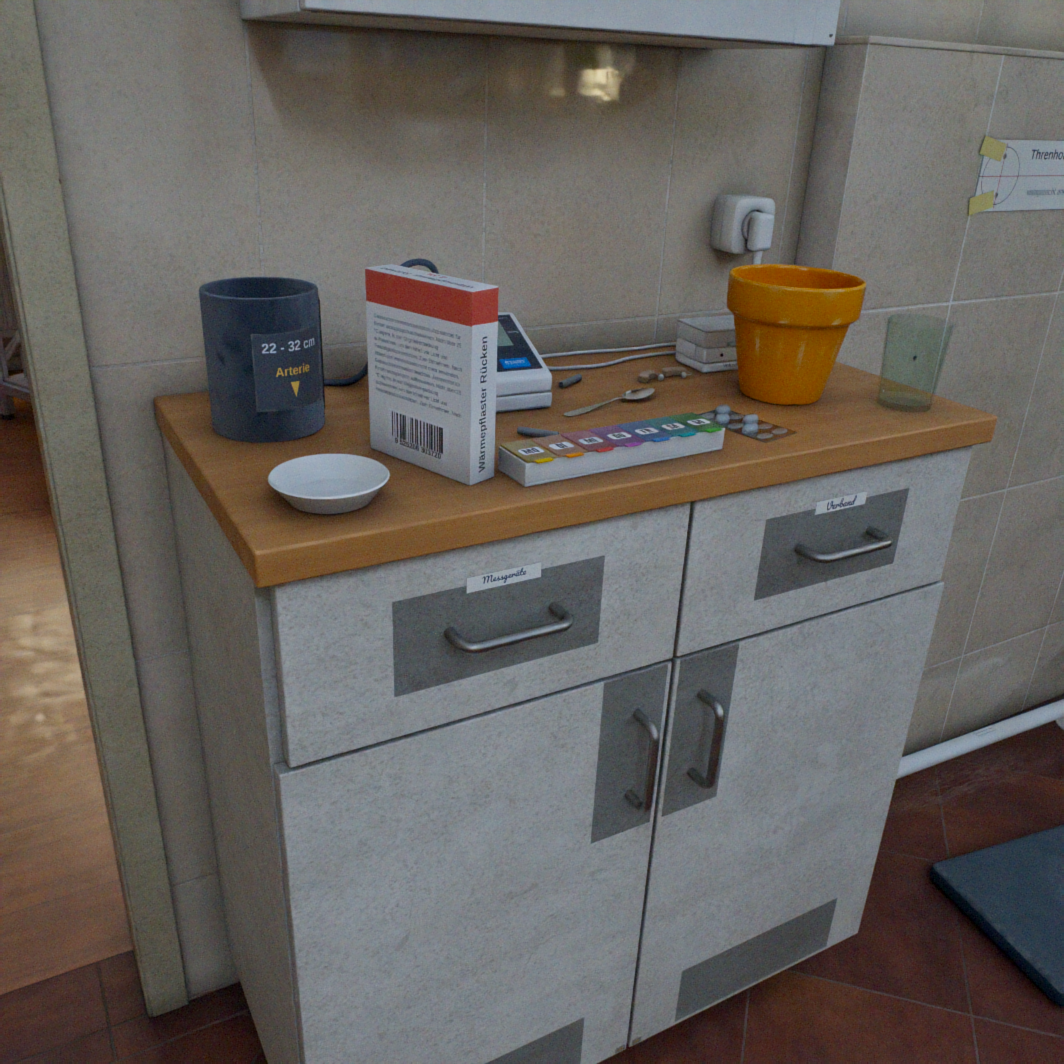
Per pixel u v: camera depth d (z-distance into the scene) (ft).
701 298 4.229
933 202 4.366
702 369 3.759
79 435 3.164
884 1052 4.231
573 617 2.842
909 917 4.937
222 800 3.598
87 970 4.464
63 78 2.796
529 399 3.245
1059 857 5.204
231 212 3.160
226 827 3.634
